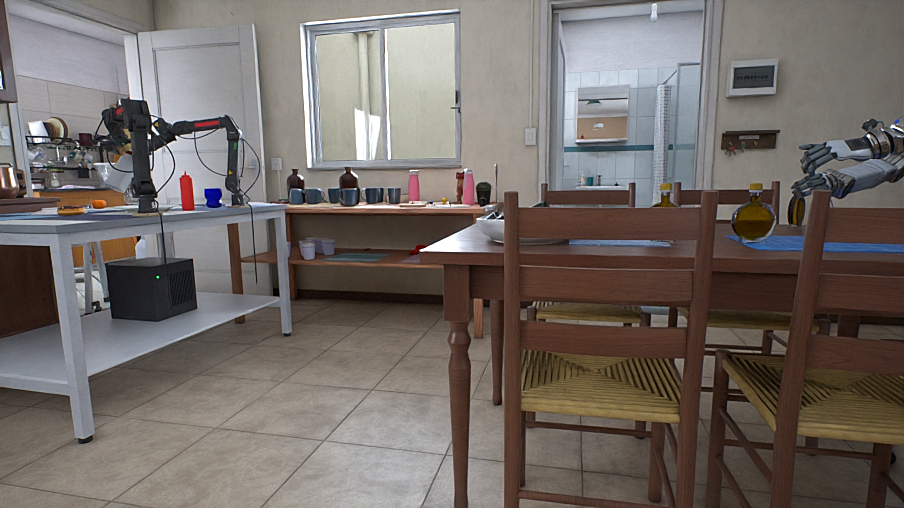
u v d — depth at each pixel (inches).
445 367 98.84
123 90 249.63
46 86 212.99
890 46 114.42
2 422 78.28
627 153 218.96
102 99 238.33
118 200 224.10
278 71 148.98
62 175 220.52
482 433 73.16
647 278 38.13
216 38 144.45
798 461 65.08
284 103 150.05
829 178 52.42
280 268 117.14
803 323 36.31
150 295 99.14
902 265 40.55
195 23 152.79
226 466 65.49
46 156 213.65
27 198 103.65
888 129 43.78
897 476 61.62
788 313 69.41
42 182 195.58
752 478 61.58
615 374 48.46
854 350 36.20
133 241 232.25
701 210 36.33
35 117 208.93
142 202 80.99
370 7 140.00
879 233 33.67
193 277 108.32
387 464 65.51
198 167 151.68
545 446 69.43
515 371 42.34
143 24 151.96
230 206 102.28
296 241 155.95
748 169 124.64
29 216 84.64
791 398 37.87
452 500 58.05
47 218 79.38
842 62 116.93
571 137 223.25
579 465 64.77
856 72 116.61
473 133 138.68
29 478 63.36
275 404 83.42
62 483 62.23
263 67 149.86
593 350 40.17
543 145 134.45
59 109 218.57
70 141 221.76
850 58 116.47
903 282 34.17
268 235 151.65
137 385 91.87
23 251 103.59
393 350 108.98
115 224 74.65
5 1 114.66
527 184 137.40
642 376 47.56
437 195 143.60
